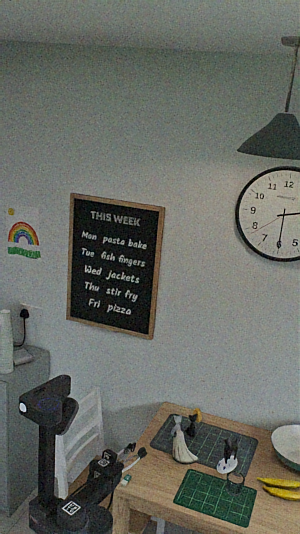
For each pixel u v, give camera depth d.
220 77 2.191
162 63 2.260
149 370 2.712
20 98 2.550
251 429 2.519
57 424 1.583
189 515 1.968
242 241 2.349
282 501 2.072
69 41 2.276
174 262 2.495
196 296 2.503
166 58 2.249
